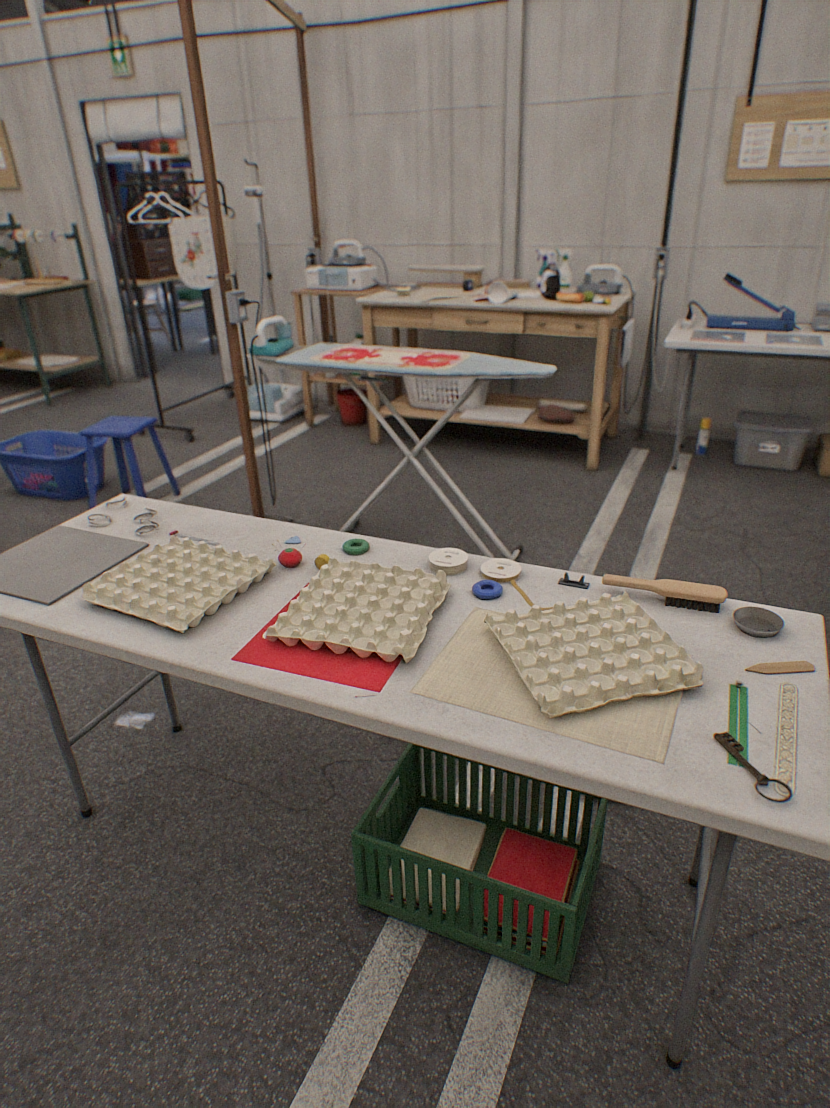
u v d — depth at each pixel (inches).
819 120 145.40
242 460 175.74
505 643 50.32
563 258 169.22
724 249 162.18
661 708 46.24
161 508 77.25
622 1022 57.12
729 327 155.32
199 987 60.52
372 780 80.88
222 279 120.32
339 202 193.16
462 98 170.31
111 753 85.87
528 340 188.83
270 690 49.41
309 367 113.60
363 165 186.47
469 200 179.70
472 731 44.84
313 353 119.11
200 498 155.17
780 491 150.16
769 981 59.69
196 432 196.79
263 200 201.67
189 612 54.80
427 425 196.83
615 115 159.54
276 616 57.30
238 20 183.17
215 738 87.71
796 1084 52.93
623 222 168.21
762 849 71.28
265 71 186.01
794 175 150.94
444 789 79.40
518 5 156.60
